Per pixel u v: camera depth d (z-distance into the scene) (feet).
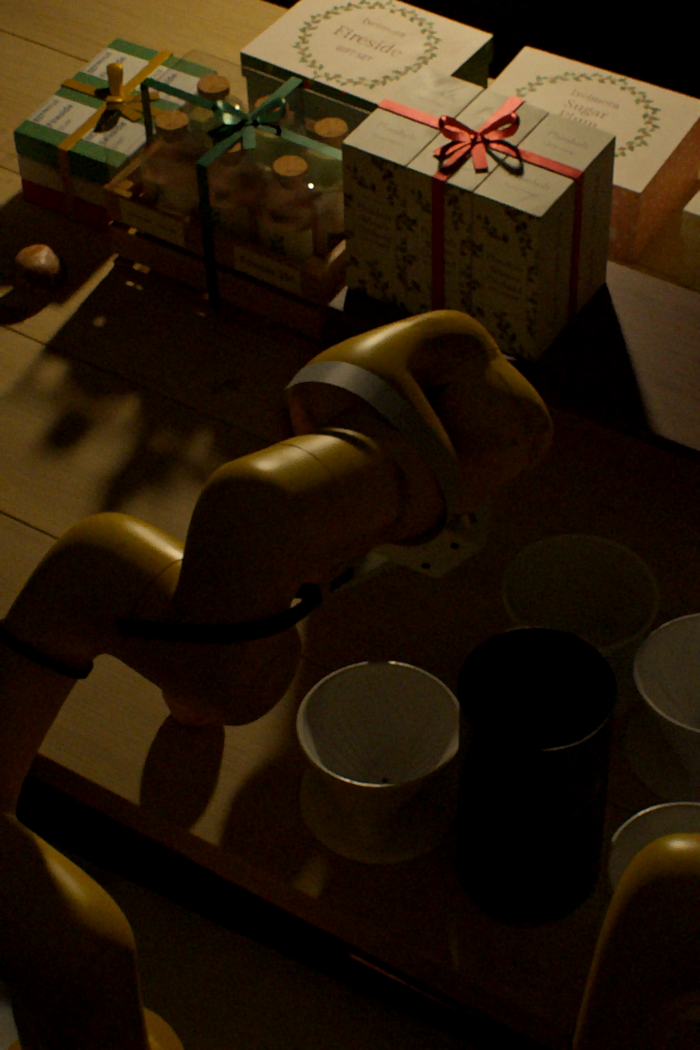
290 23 6.969
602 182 5.762
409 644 5.563
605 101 6.644
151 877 8.160
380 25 6.949
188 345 6.354
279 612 4.168
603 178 5.757
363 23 6.959
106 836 8.292
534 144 5.701
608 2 11.974
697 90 11.403
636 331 5.932
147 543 4.335
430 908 5.023
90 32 7.451
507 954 4.935
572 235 5.726
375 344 4.457
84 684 5.501
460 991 4.953
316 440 4.249
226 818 5.210
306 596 4.211
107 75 6.769
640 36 11.747
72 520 5.889
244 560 4.066
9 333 6.410
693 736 5.017
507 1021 4.922
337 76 6.766
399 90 5.877
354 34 6.918
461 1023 7.707
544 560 5.442
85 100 6.730
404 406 4.387
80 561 4.335
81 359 6.327
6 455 6.065
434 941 4.963
